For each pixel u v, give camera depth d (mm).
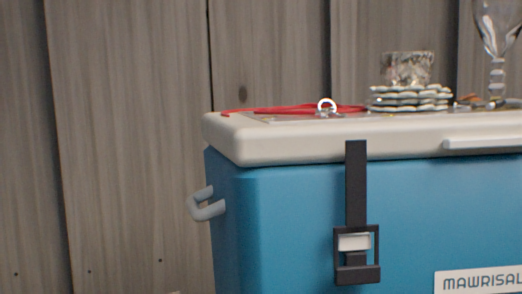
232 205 988
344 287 1008
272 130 941
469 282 1035
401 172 977
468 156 1001
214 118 1156
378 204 984
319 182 963
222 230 1128
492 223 1018
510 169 1001
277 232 972
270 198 958
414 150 973
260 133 937
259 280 987
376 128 959
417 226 1001
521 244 1033
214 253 1277
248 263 985
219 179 1096
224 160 1076
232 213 997
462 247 1020
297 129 946
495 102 1030
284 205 964
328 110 1038
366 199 963
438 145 976
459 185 995
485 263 1032
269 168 957
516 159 1003
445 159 991
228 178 998
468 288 1037
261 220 964
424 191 989
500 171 999
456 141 962
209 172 1217
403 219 995
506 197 1011
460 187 996
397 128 963
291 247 981
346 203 960
